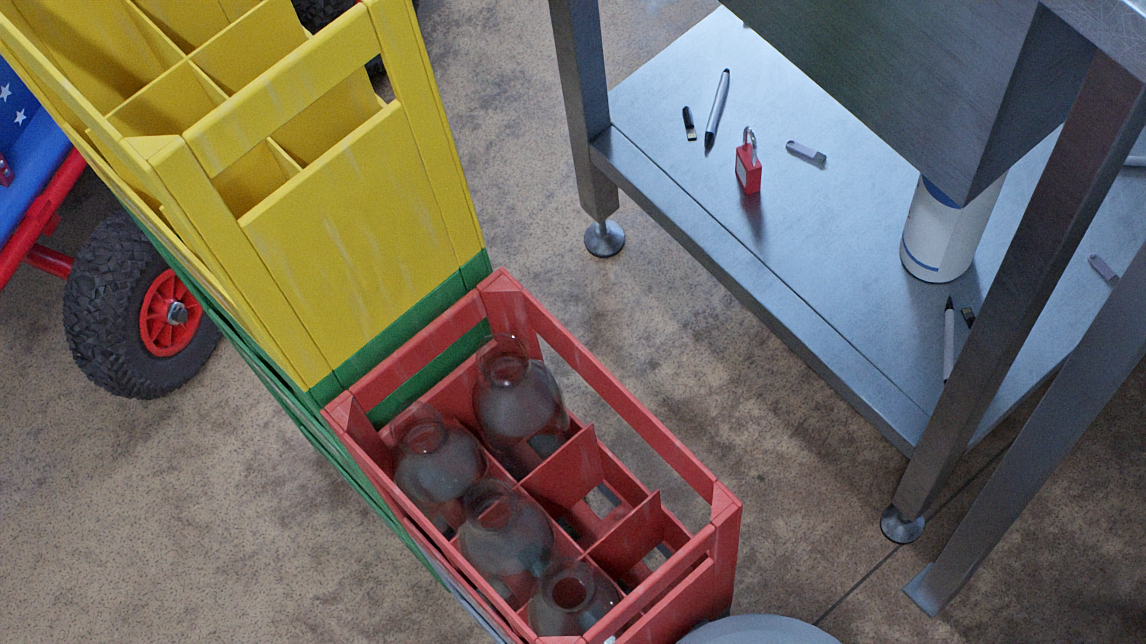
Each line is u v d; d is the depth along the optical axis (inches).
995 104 33.43
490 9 67.23
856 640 56.92
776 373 60.81
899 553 58.09
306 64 26.46
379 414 40.12
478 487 47.85
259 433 60.22
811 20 37.23
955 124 35.42
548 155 64.50
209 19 36.68
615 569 44.36
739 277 51.65
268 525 58.87
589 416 60.28
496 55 66.35
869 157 53.22
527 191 63.90
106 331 52.57
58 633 57.49
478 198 63.82
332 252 32.05
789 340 51.62
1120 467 59.18
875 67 36.44
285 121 27.28
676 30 66.66
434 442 42.20
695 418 60.19
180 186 26.42
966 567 50.14
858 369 50.39
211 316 45.94
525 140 64.78
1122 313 30.56
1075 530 58.31
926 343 50.68
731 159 53.28
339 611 57.62
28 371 61.36
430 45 66.60
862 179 52.92
